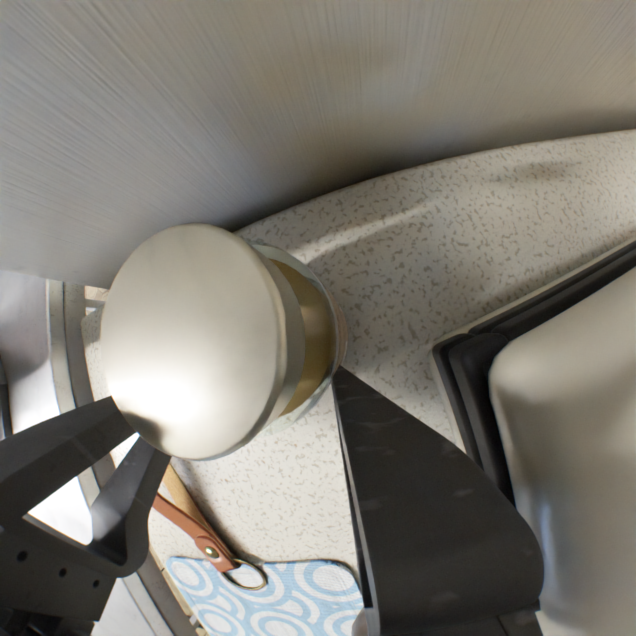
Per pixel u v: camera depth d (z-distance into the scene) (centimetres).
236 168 10.5
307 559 12.0
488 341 5.4
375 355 12.2
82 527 12.5
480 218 11.7
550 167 11.0
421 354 11.8
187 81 5.5
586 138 10.5
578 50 5.6
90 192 7.7
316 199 13.2
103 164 6.9
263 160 10.6
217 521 13.0
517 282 11.2
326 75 6.9
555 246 10.8
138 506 5.5
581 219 10.5
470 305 11.6
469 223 11.8
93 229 9.8
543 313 5.1
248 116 7.9
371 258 12.5
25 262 8.8
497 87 8.2
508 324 5.7
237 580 12.2
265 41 5.1
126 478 5.8
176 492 13.4
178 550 13.4
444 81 7.8
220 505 13.0
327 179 13.7
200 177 10.1
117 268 14.1
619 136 9.9
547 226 11.0
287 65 6.2
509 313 7.0
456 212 11.9
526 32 5.2
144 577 13.5
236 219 14.8
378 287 12.3
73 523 12.7
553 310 5.0
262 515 12.6
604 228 10.2
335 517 11.9
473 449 6.8
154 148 7.5
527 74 7.3
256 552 12.5
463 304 11.6
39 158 5.1
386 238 12.4
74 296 16.7
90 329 15.5
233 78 6.1
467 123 10.8
